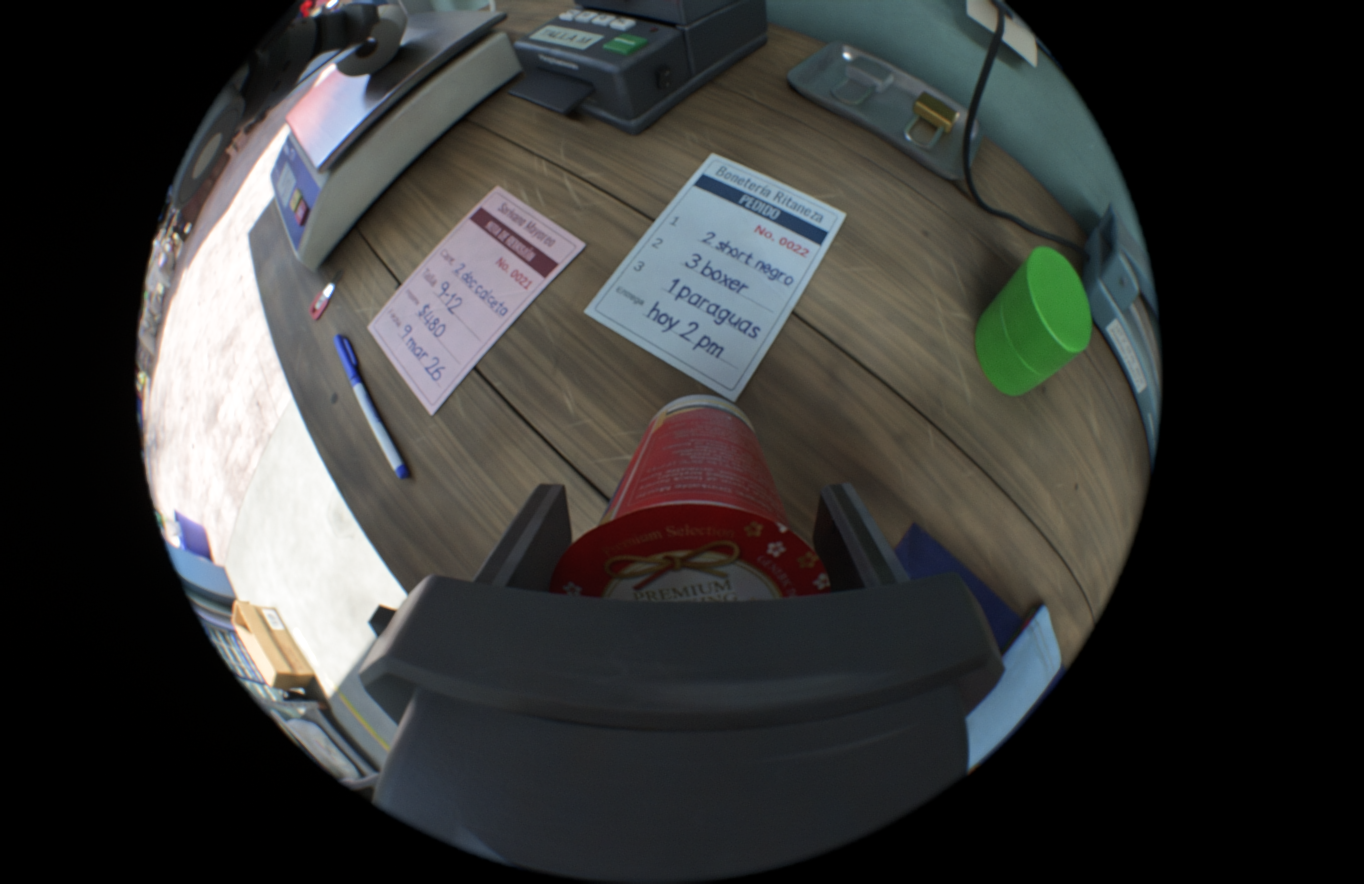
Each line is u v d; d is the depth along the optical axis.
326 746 0.703
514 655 0.056
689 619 0.063
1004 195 0.281
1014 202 0.278
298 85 0.213
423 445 0.290
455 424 0.291
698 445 0.146
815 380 0.264
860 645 0.053
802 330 0.274
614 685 0.052
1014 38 0.142
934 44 0.265
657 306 0.293
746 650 0.057
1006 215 0.270
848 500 0.116
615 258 0.309
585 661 0.056
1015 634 0.177
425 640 0.056
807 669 0.051
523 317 0.307
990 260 0.267
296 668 0.953
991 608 0.195
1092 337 0.230
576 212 0.327
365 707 0.995
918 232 0.283
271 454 1.365
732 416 0.185
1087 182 0.209
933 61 0.286
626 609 0.066
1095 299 0.208
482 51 0.333
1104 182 0.175
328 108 0.323
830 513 0.115
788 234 0.295
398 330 0.322
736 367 0.273
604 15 0.297
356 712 0.985
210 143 0.088
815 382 0.264
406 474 0.281
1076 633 0.145
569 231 0.323
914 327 0.263
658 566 0.105
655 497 0.115
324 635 1.102
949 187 0.291
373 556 1.175
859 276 0.279
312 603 1.147
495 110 0.390
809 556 0.100
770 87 0.346
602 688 0.051
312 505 1.263
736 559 0.102
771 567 0.102
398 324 0.323
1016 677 0.156
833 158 0.312
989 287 0.261
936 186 0.292
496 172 0.357
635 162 0.335
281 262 0.393
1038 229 0.260
